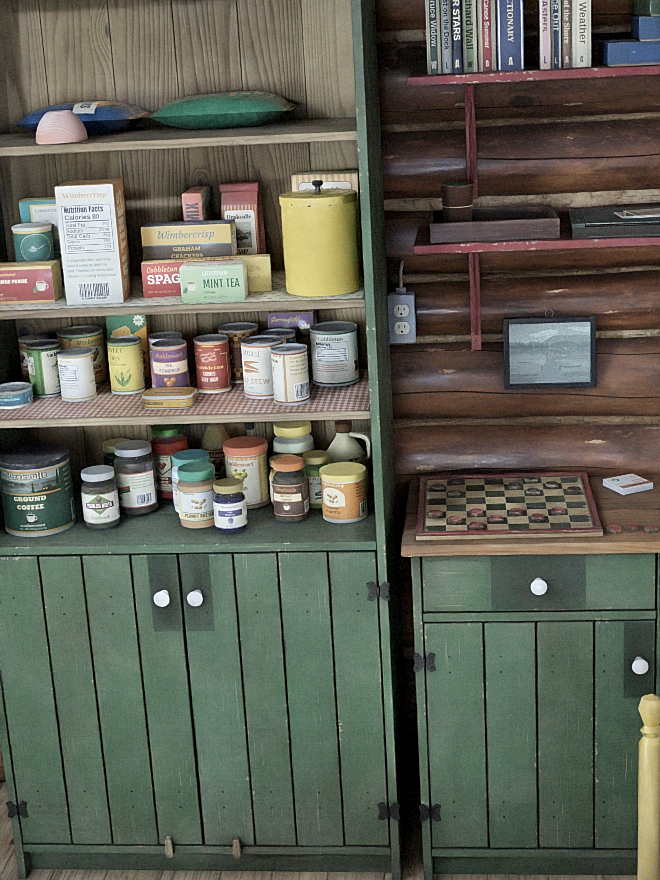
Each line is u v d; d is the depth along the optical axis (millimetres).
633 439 3228
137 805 3138
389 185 3107
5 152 2761
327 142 3054
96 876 3218
